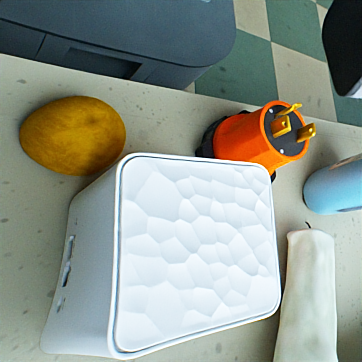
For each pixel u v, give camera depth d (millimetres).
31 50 504
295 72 1294
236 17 1150
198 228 176
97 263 158
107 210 157
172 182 172
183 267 164
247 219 199
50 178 209
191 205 176
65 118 195
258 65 1161
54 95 223
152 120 266
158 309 151
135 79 624
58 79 227
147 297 149
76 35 486
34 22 460
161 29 589
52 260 200
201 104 303
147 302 148
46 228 201
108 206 157
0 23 456
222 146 276
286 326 267
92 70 607
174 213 169
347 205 330
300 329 262
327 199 336
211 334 251
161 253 158
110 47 515
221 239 183
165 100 279
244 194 202
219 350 252
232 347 260
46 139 194
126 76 632
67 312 175
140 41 554
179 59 599
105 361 205
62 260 201
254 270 192
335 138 431
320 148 404
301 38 1384
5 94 209
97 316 147
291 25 1361
